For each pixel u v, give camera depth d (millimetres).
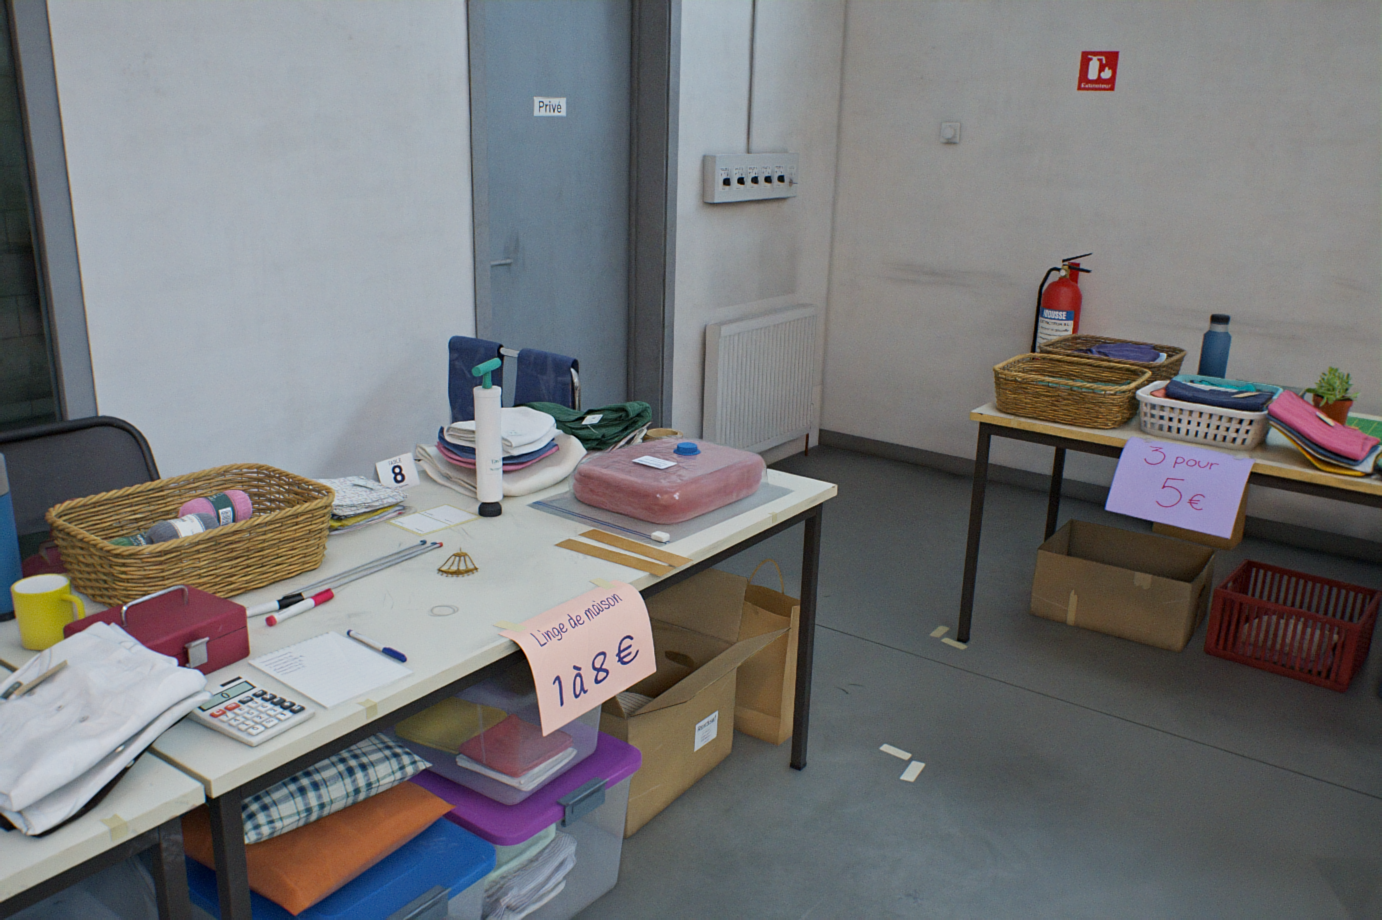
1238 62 4353
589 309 4426
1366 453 2978
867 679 3408
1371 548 4452
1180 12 4428
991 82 4900
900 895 2473
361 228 3320
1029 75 4804
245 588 2033
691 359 4764
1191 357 4684
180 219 2878
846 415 5666
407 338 3535
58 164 2626
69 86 2607
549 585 2112
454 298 3657
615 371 4627
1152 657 3607
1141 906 2463
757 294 5071
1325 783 2946
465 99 3536
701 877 2509
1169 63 4490
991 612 3895
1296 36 4227
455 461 2625
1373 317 4285
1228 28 4347
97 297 2750
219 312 3013
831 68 5201
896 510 4862
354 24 3171
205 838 1955
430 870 2018
